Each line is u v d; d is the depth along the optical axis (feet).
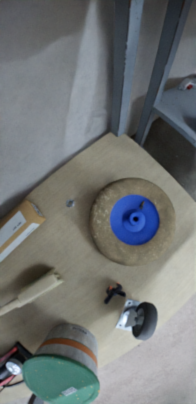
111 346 1.032
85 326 1.107
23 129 0.958
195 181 2.171
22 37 0.428
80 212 1.425
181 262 1.250
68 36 0.564
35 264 1.290
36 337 1.059
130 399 1.117
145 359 1.407
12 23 0.334
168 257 1.273
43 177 1.645
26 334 1.065
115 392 1.194
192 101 1.440
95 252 1.315
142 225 1.258
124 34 0.580
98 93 1.166
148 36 0.823
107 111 1.476
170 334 1.518
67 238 1.358
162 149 2.352
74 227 1.386
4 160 1.040
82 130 1.472
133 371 1.341
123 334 1.070
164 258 1.272
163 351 1.430
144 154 1.586
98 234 1.176
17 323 1.100
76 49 0.676
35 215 1.228
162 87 1.170
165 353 1.414
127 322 1.028
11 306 0.968
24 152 1.146
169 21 0.543
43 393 0.489
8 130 0.866
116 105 1.234
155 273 1.237
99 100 1.253
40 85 0.762
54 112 1.037
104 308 1.160
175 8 0.432
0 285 1.221
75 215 1.418
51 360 0.596
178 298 1.148
